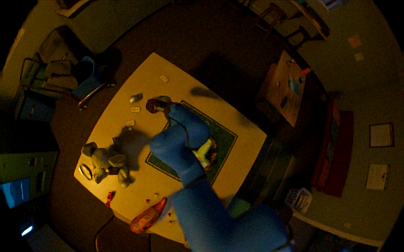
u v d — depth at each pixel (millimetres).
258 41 1854
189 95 688
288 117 1290
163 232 580
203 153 635
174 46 1442
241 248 114
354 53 984
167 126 642
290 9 1325
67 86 648
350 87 1601
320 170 1442
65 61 559
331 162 1662
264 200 1621
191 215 163
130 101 571
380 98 759
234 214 959
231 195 707
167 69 665
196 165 344
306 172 1936
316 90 2274
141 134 606
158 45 1386
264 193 1620
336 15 732
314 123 2106
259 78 1749
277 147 1731
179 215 174
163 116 643
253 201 1569
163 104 461
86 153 353
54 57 523
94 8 496
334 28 987
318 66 1964
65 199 855
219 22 1674
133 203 557
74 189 943
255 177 1592
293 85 1372
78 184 977
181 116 336
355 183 966
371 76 890
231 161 723
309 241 2073
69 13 294
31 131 497
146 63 634
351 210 782
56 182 836
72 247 620
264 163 1645
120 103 584
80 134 1053
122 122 582
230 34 1699
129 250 511
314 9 986
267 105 1563
